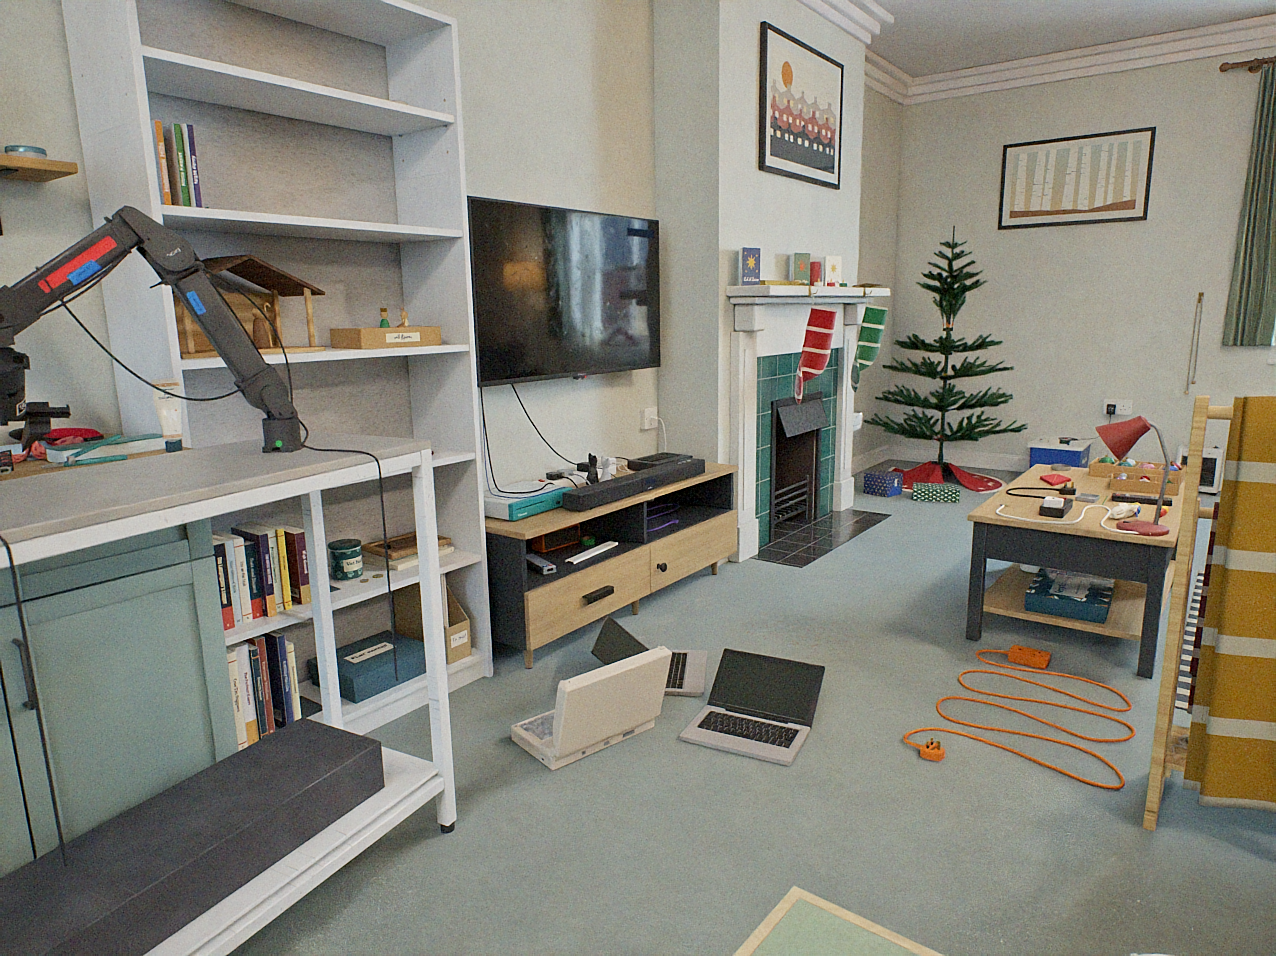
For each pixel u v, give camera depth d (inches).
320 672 70.74
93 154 65.88
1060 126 190.42
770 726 82.55
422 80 85.50
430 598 62.90
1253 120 169.61
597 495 101.50
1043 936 55.18
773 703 85.08
